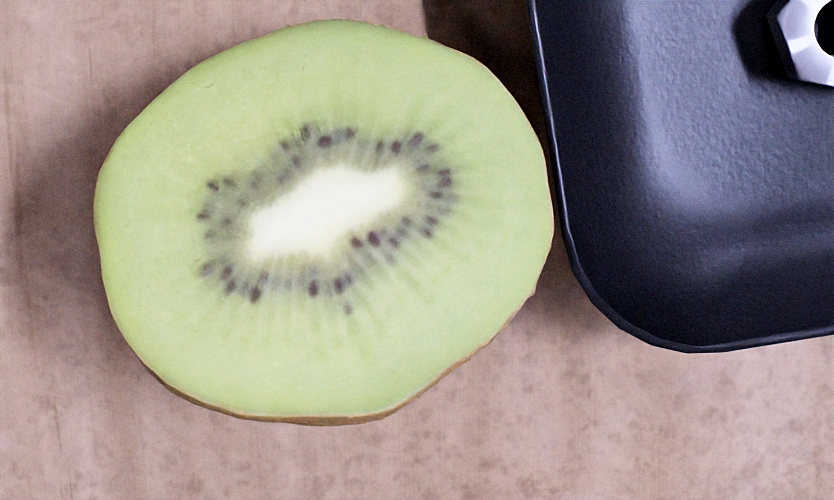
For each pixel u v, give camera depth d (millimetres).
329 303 160
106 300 203
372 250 162
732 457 203
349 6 191
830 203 190
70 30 194
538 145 168
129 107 196
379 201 164
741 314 181
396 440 205
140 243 160
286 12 192
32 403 207
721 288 186
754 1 186
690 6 186
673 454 204
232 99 168
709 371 200
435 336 160
